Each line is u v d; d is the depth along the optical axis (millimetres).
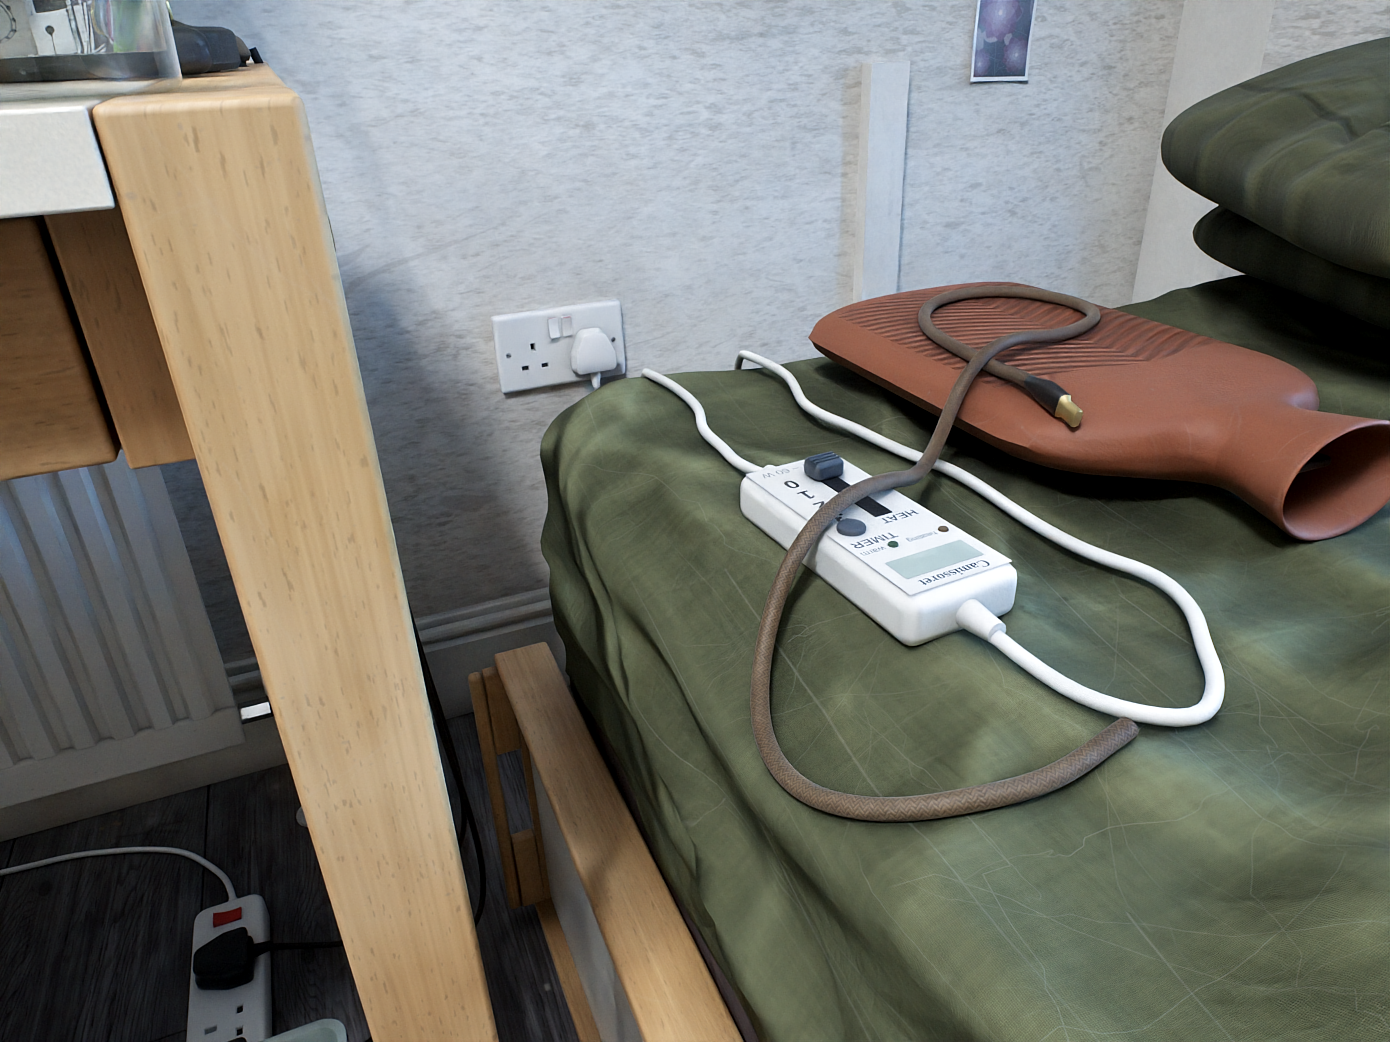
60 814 1042
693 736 434
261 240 233
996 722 326
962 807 292
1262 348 692
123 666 885
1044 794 300
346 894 325
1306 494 451
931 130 1134
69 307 257
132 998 855
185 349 236
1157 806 291
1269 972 239
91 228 247
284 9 837
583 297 1051
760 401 633
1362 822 270
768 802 341
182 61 365
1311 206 585
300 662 283
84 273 250
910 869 279
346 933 332
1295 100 676
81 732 890
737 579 431
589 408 621
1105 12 1161
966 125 1150
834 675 365
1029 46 1136
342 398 256
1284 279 749
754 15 998
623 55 963
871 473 514
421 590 1121
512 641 1179
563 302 1045
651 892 570
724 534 455
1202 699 322
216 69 432
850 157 1108
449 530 1104
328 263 241
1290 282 742
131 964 887
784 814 333
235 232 230
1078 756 300
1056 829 288
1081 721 322
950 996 256
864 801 305
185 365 238
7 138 206
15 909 949
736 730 370
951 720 331
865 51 1062
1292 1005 229
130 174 217
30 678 856
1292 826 280
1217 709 320
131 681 894
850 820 310
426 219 954
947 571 367
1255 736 321
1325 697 335
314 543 270
